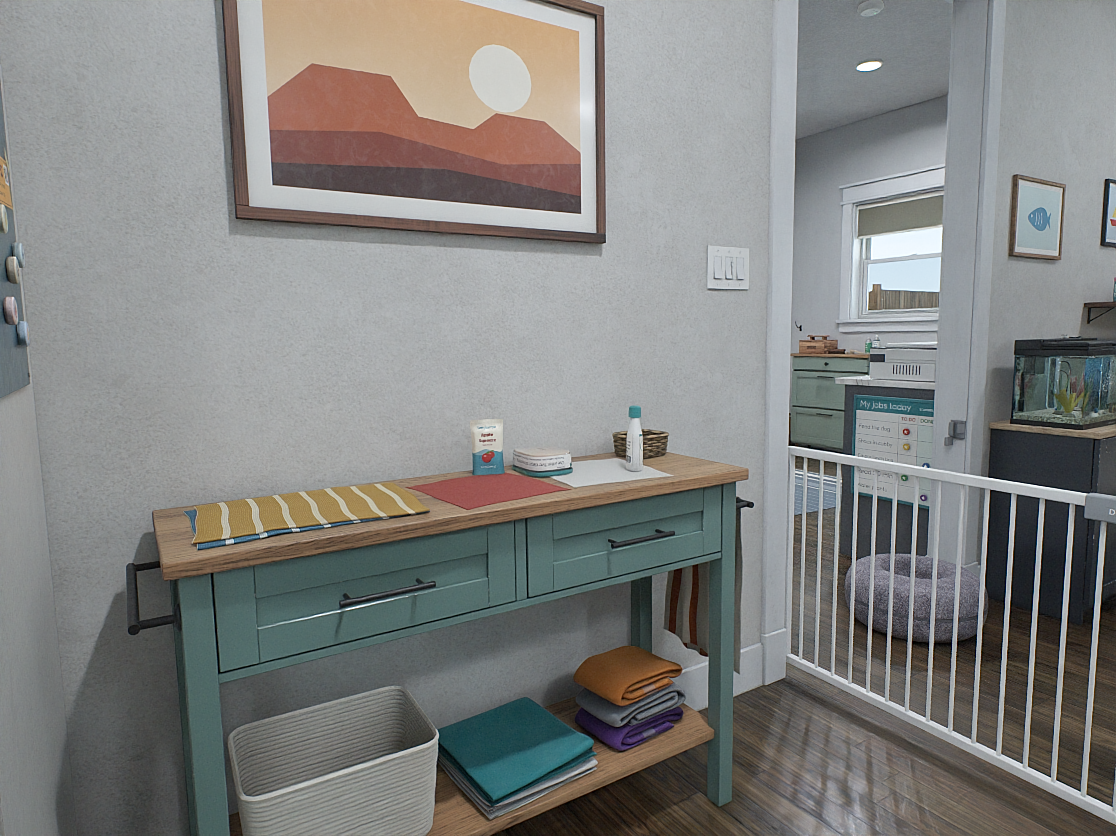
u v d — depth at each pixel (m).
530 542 1.349
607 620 1.940
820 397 6.446
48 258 1.210
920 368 3.210
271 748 1.412
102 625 1.300
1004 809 1.681
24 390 1.102
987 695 2.203
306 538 1.109
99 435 1.272
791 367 7.061
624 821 1.659
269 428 1.426
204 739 1.066
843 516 3.592
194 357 1.342
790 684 2.289
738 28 2.007
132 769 1.347
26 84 1.174
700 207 1.990
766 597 2.257
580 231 1.769
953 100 2.800
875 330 6.228
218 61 1.320
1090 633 2.636
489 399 1.686
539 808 1.439
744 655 2.231
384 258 1.521
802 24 4.258
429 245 1.573
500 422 1.597
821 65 4.922
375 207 1.490
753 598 2.254
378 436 1.548
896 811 1.679
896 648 2.536
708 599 1.811
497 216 1.643
